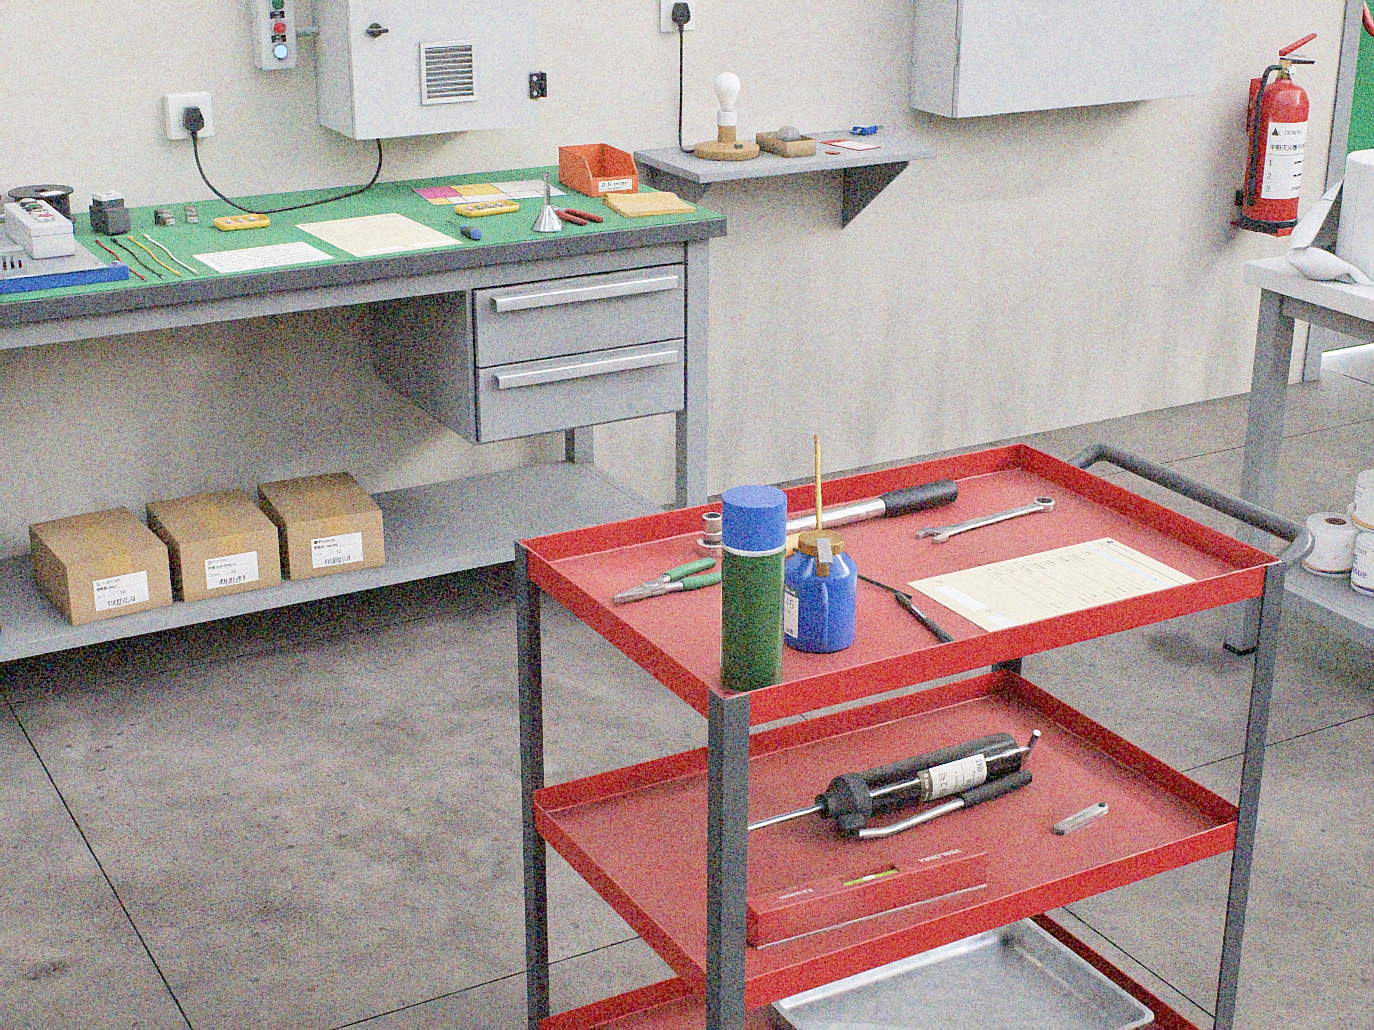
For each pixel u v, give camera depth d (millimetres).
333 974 3004
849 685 2027
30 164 3891
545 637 4143
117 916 3148
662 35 4480
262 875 3265
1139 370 5518
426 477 4530
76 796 3506
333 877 3261
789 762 2604
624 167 4189
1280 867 3309
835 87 4747
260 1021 2892
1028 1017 2639
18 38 3809
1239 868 2423
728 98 4428
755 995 2095
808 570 2108
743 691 2032
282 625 4191
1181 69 5005
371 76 3946
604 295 3871
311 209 3987
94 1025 2881
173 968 3016
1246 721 3805
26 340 3389
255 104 4073
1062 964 2712
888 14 4757
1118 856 2388
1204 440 5351
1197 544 2411
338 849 3343
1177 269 5472
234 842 3363
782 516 1980
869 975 2713
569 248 3805
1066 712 2691
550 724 3775
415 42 3969
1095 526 2487
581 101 4431
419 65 3988
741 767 1986
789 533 2433
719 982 2063
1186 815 2481
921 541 2436
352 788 3539
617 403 3992
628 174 4176
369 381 4387
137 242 3700
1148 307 5462
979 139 5004
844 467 5113
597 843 2409
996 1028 2616
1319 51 5483
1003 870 2357
